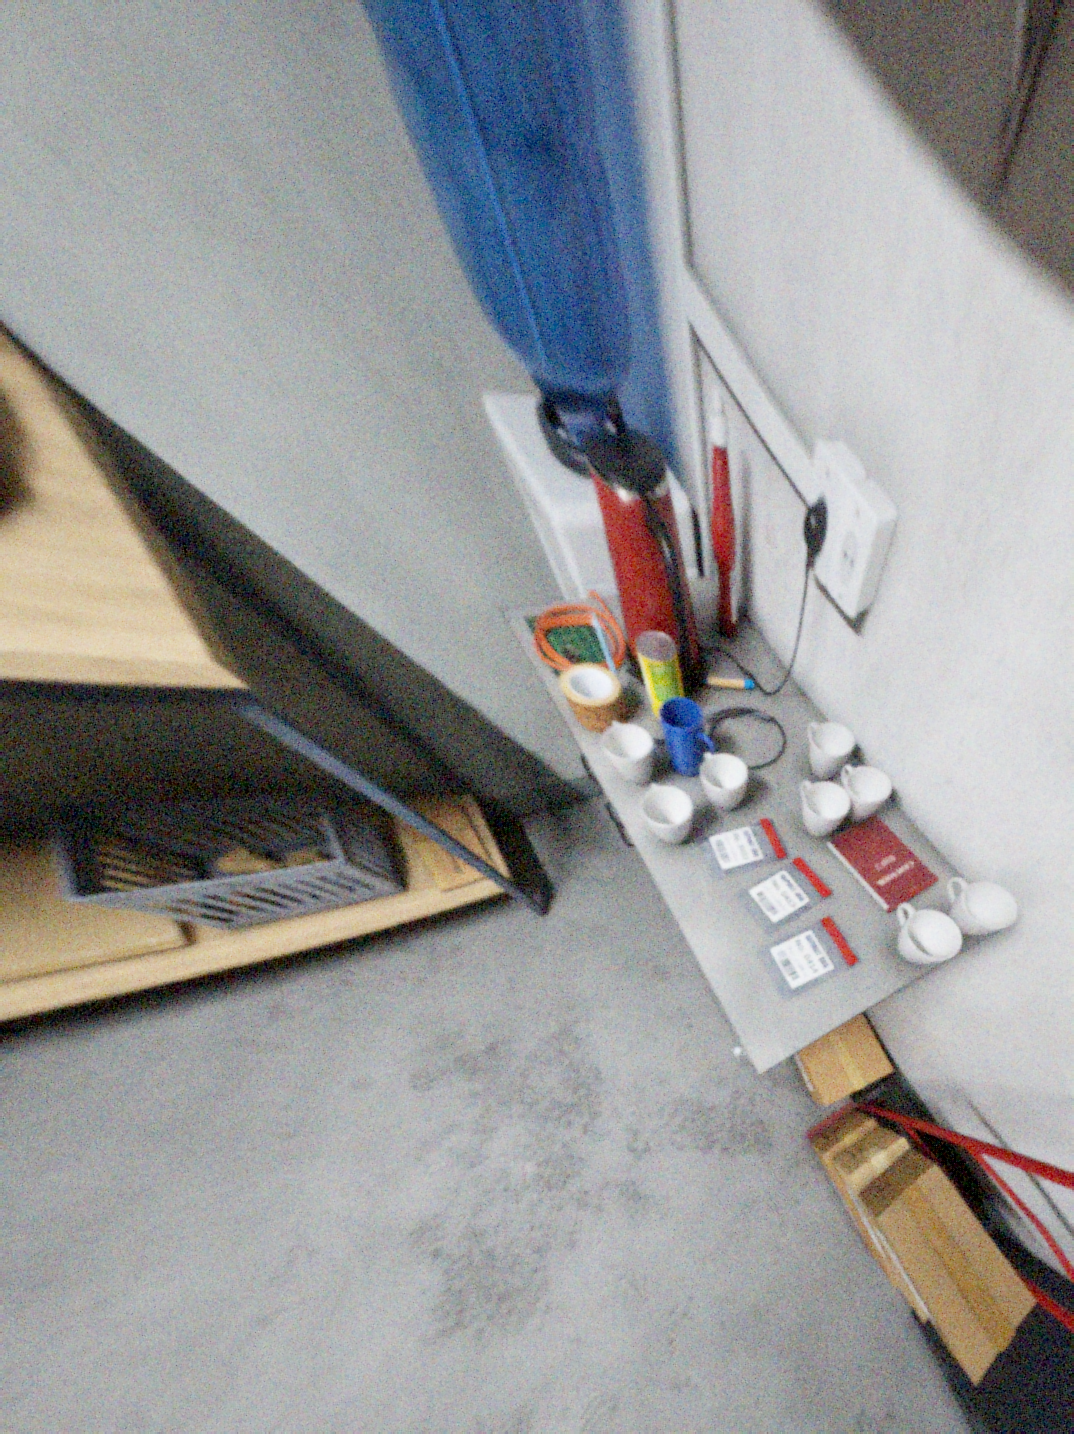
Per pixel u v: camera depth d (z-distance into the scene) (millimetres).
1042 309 379
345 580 1032
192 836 1189
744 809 645
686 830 561
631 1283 1083
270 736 1194
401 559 1034
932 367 444
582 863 1604
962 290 417
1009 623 438
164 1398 1021
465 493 1005
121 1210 1126
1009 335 396
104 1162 1159
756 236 579
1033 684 438
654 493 556
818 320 533
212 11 760
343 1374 1023
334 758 815
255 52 774
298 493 949
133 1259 1095
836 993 524
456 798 1414
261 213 816
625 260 820
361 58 793
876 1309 1108
